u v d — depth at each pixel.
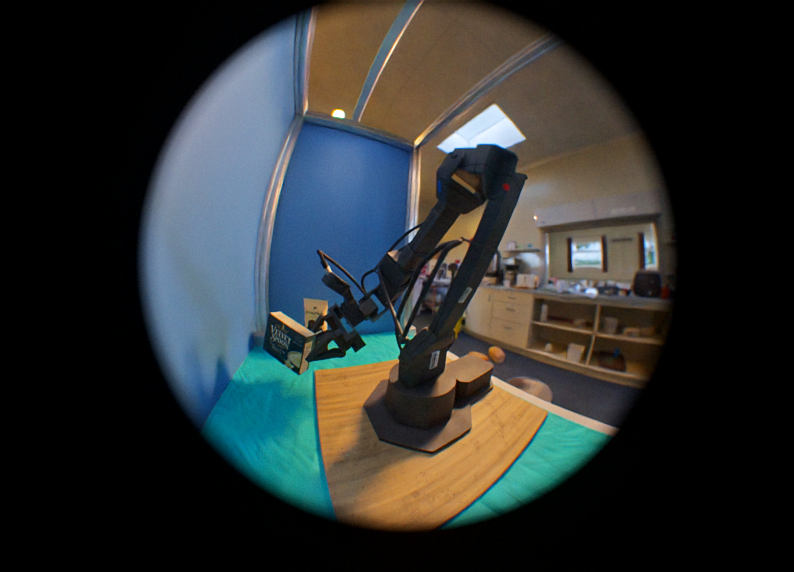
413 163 0.701
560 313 1.695
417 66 0.931
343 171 0.583
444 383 0.230
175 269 0.096
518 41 0.473
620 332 0.802
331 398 0.244
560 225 1.696
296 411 0.192
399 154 0.710
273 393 0.213
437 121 0.542
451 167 0.182
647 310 0.662
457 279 0.203
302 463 0.099
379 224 0.661
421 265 0.201
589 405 0.573
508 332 1.891
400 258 0.296
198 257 0.147
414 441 0.163
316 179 0.532
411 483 0.096
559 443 0.106
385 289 0.306
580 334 1.383
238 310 0.287
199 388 0.095
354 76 1.018
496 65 0.772
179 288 0.103
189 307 0.121
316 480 0.082
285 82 0.245
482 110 1.352
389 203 0.684
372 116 1.608
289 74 0.238
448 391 0.209
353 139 0.597
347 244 0.597
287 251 0.488
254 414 0.145
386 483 0.095
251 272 0.376
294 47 0.172
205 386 0.110
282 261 0.478
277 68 0.175
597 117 0.769
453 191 0.203
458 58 0.795
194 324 0.126
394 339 0.599
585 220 1.330
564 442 0.103
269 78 0.173
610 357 0.864
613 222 1.091
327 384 0.284
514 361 1.567
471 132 2.330
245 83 0.119
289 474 0.076
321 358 0.246
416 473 0.112
